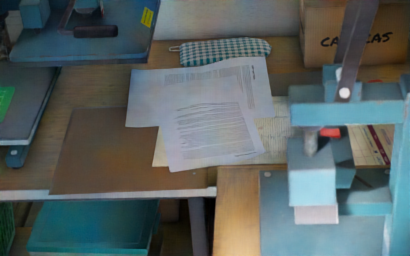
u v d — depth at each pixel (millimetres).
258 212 1586
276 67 2238
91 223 2231
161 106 2090
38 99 1949
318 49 2187
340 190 1331
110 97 2155
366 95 1184
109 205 2295
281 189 1612
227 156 1886
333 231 1495
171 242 2417
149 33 2059
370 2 1041
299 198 1239
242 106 2063
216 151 1906
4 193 1832
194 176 1829
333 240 1474
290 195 1239
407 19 2128
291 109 1184
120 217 2246
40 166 1902
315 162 1245
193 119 2026
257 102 2074
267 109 2041
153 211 2259
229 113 2041
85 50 1985
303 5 2173
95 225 2223
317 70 2209
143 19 2092
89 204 2305
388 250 1358
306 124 1199
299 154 1266
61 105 2136
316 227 1507
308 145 1246
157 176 1838
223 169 1715
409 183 1259
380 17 2125
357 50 1102
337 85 1149
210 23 2391
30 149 1966
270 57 2290
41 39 2015
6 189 1832
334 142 1510
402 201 1283
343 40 1179
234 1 2343
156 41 2422
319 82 2145
